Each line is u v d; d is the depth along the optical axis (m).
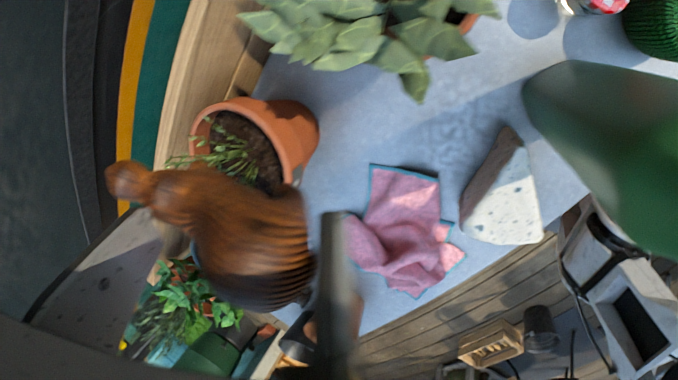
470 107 0.262
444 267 0.360
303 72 0.308
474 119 0.266
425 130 0.292
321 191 0.382
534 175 0.266
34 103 0.157
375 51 0.133
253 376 1.871
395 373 2.042
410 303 0.427
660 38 0.117
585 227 0.444
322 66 0.116
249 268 0.068
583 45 0.187
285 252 0.072
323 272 0.064
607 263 0.369
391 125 0.303
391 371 2.049
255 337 2.500
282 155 0.231
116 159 0.309
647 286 0.293
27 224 0.211
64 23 0.140
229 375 2.022
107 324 0.064
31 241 0.226
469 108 0.263
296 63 0.306
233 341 2.221
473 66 0.242
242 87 0.321
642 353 0.267
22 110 0.149
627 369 0.265
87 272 0.059
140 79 0.263
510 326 1.371
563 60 0.203
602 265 0.382
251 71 0.311
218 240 0.071
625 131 0.083
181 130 0.268
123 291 0.074
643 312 0.295
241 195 0.085
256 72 0.323
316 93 0.316
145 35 0.226
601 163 0.099
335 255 0.070
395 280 0.392
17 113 0.146
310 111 0.327
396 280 0.390
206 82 0.249
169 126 0.247
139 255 0.085
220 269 0.068
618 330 0.321
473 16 0.134
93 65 0.191
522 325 1.343
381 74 0.280
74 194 0.266
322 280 0.062
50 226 0.249
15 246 0.203
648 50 0.140
